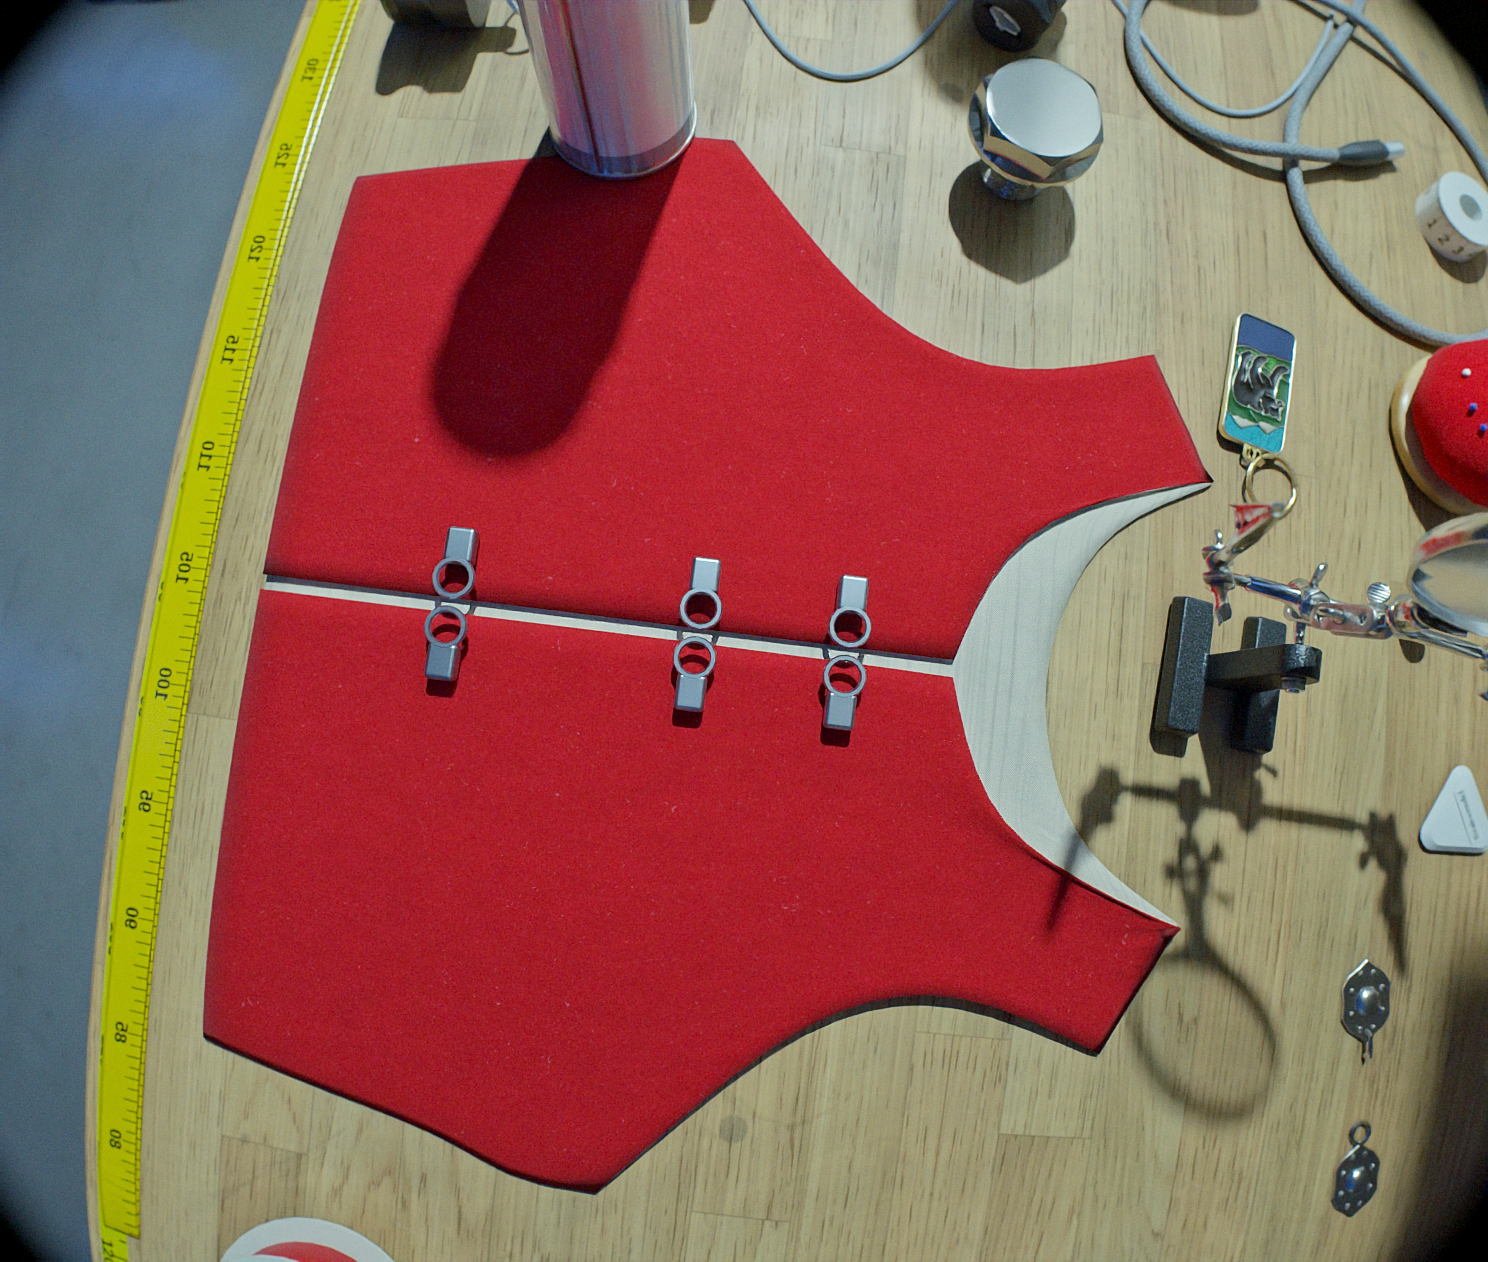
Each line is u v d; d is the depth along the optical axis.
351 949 0.312
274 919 0.312
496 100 0.356
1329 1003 0.317
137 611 1.232
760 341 0.340
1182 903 0.321
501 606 0.330
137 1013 0.309
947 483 0.334
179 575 0.329
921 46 0.362
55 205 1.311
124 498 1.251
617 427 0.336
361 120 0.355
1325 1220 0.306
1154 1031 0.315
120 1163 0.302
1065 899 0.317
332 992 0.311
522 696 0.323
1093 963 0.315
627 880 0.316
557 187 0.349
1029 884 0.318
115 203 1.310
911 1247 0.306
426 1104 0.308
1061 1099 0.312
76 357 1.278
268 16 1.354
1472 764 0.328
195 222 1.305
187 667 0.324
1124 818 0.325
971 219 0.352
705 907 0.315
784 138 0.355
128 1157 0.302
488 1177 0.307
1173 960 0.319
